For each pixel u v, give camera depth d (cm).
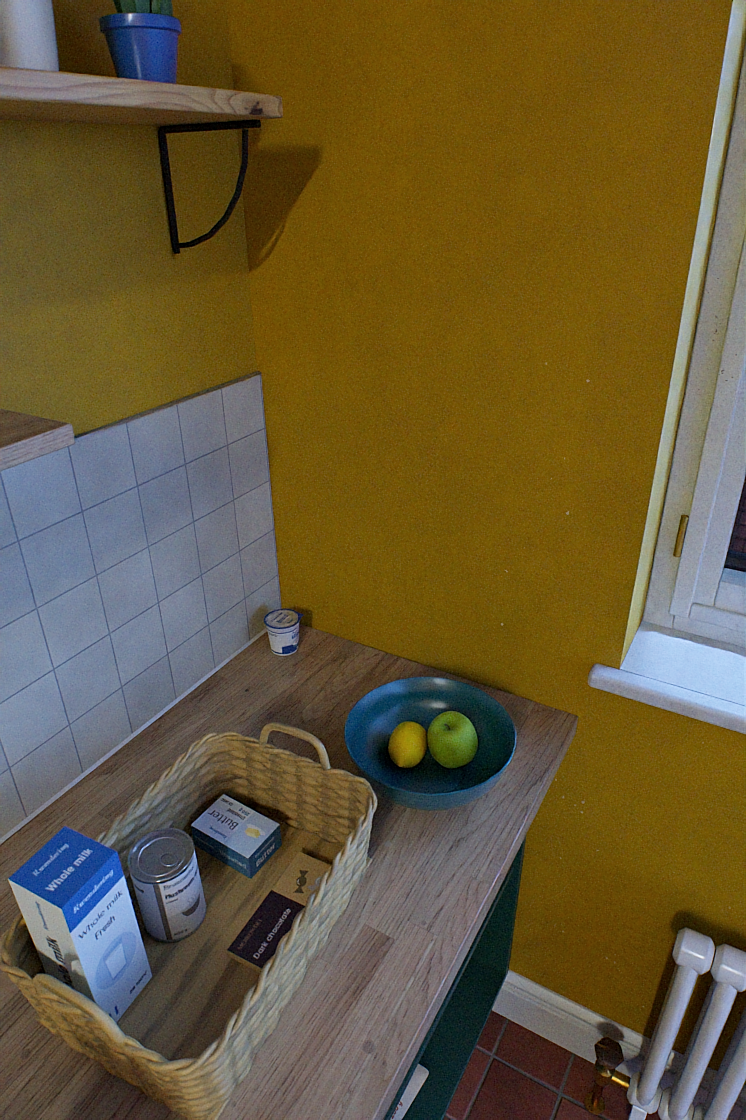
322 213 105.5
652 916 129.8
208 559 122.7
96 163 88.0
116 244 93.3
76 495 96.0
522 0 81.5
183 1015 76.5
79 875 68.0
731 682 108.4
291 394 122.3
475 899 89.3
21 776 98.3
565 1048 156.6
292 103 100.7
